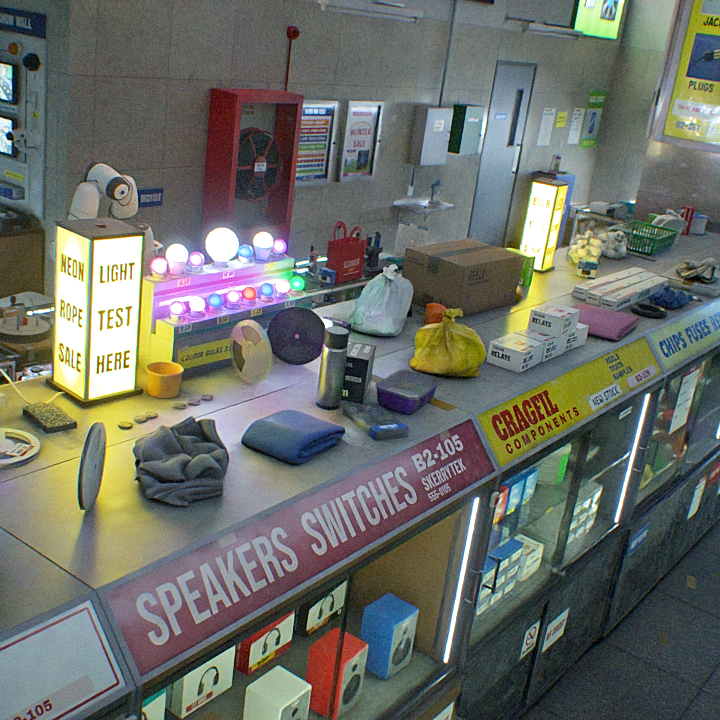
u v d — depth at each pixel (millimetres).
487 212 10665
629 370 3508
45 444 2201
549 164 11511
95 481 1965
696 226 5870
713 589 4747
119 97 6252
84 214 4074
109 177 4062
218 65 6847
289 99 7137
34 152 6221
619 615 4213
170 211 6911
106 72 6113
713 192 6385
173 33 6441
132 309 2445
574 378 3202
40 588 1693
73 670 1626
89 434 1904
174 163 6801
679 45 6273
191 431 2221
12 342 3926
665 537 4450
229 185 6919
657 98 6513
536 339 3213
